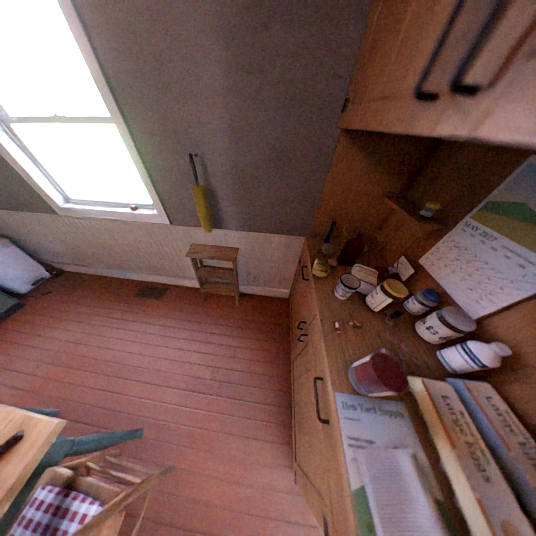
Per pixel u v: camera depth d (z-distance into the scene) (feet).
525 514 0.942
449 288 1.790
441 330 1.616
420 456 1.152
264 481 2.629
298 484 2.219
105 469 2.153
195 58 1.879
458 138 0.687
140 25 1.736
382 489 1.028
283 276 4.751
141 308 4.993
